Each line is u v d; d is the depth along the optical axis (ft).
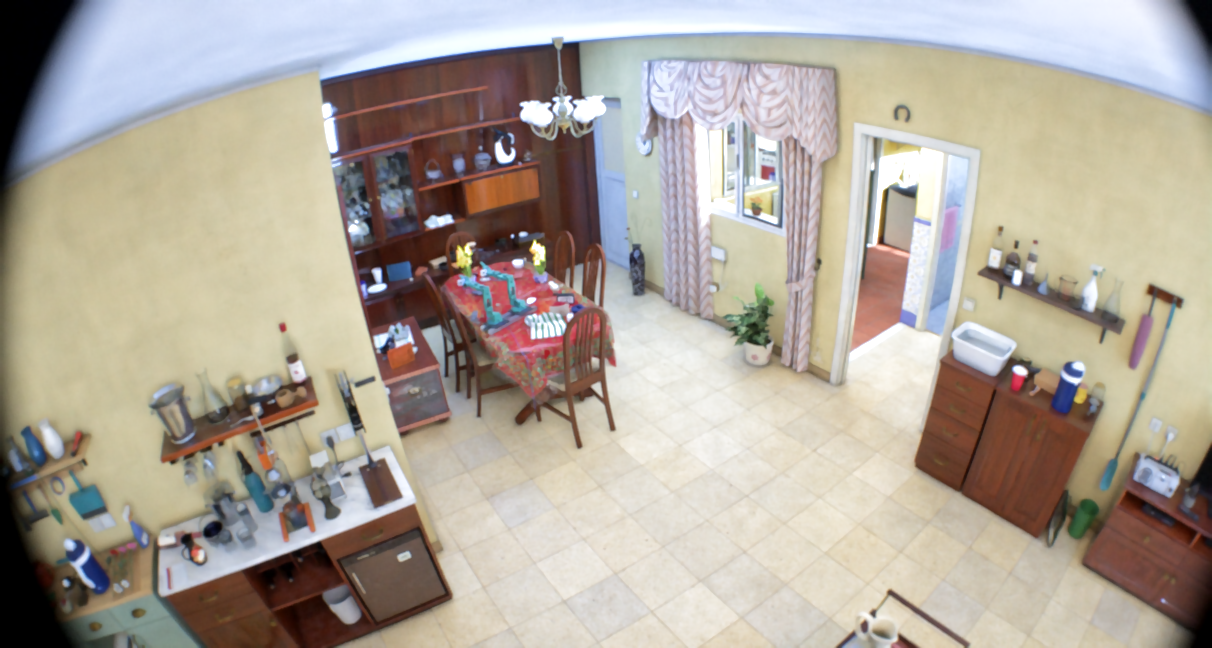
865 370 15.310
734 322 16.057
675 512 11.172
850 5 3.689
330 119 14.868
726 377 15.466
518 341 12.585
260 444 6.768
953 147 9.860
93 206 4.834
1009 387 9.167
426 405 13.642
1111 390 8.166
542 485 12.045
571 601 9.288
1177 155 5.839
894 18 4.411
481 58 17.726
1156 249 6.738
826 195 13.147
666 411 14.255
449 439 13.539
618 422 13.952
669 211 18.227
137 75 1.845
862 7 3.736
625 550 10.337
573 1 3.712
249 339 6.959
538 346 12.311
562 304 13.522
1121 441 8.090
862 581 9.115
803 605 8.843
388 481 8.034
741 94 13.236
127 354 5.748
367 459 8.281
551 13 4.697
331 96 15.267
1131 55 2.516
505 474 12.382
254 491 7.081
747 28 10.225
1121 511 7.162
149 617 5.583
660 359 16.476
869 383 14.731
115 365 5.649
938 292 18.342
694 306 18.623
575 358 12.433
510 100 18.976
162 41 1.390
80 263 4.914
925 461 11.183
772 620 8.643
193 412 6.663
